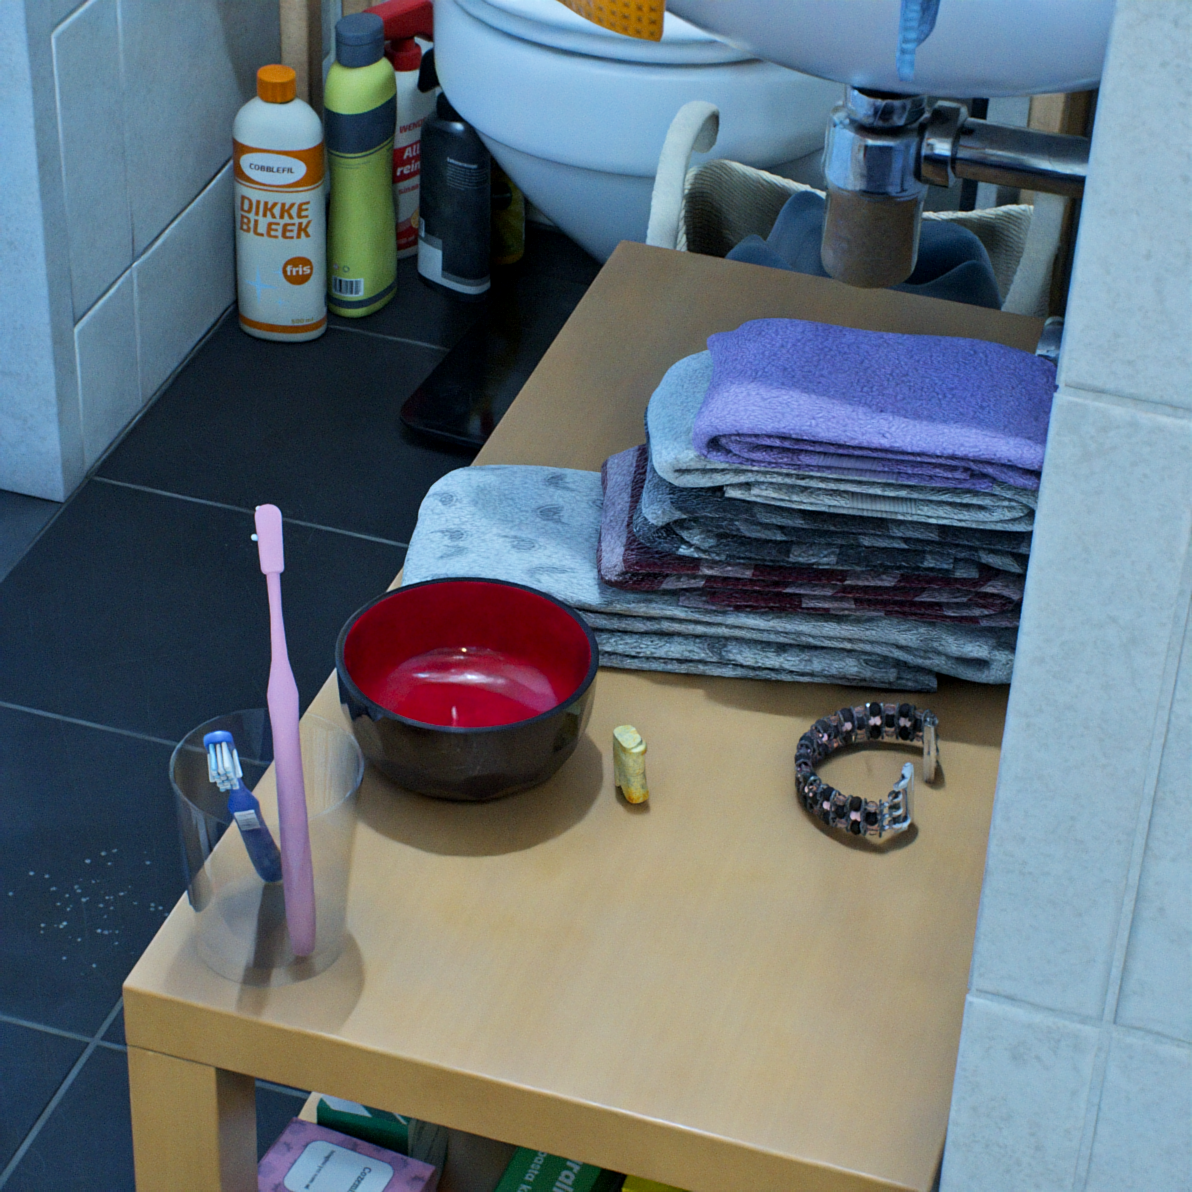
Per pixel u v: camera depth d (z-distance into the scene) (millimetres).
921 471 1390
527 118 2252
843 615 1458
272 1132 1906
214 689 2275
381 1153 1417
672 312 1759
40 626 2331
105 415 2512
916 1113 1237
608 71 2206
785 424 1392
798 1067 1255
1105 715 1003
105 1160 1882
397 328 2719
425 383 2598
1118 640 985
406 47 2719
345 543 2439
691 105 2089
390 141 2666
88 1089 1931
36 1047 1959
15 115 2276
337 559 2420
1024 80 1425
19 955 2029
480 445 2527
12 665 2289
